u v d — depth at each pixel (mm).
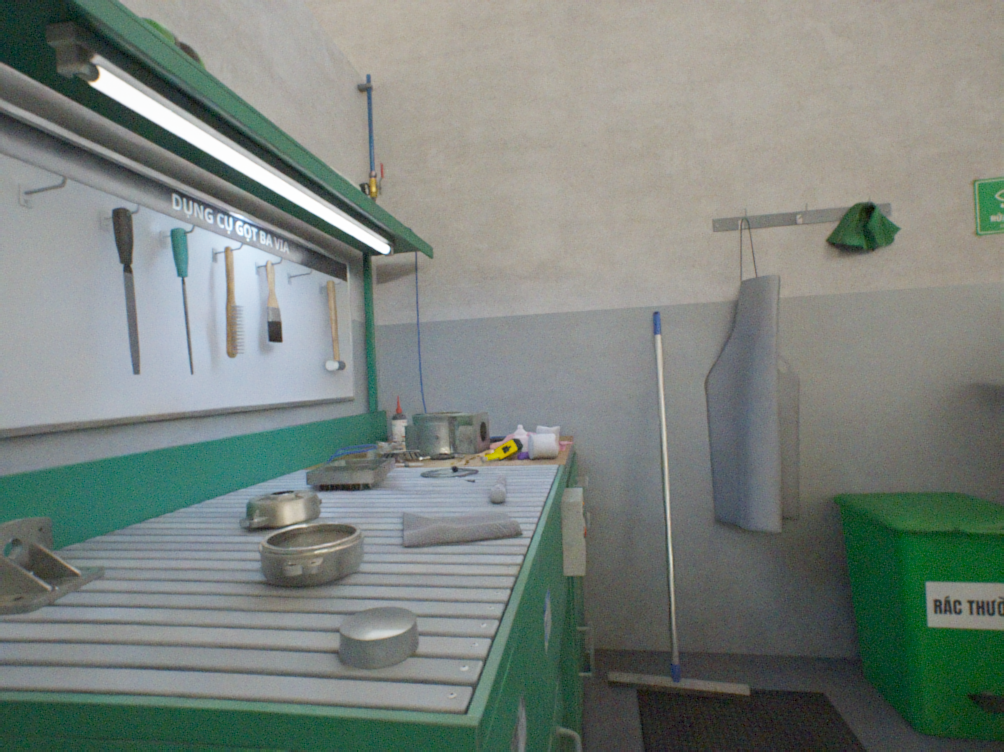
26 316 859
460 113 2279
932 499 1774
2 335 824
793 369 2041
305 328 1705
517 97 2237
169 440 1155
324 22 2392
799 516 2033
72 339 932
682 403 2113
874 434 1991
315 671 452
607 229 2169
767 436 1886
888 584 1652
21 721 430
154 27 870
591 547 2171
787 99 2052
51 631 558
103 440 999
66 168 939
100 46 793
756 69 2073
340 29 2379
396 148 2328
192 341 1214
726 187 2089
